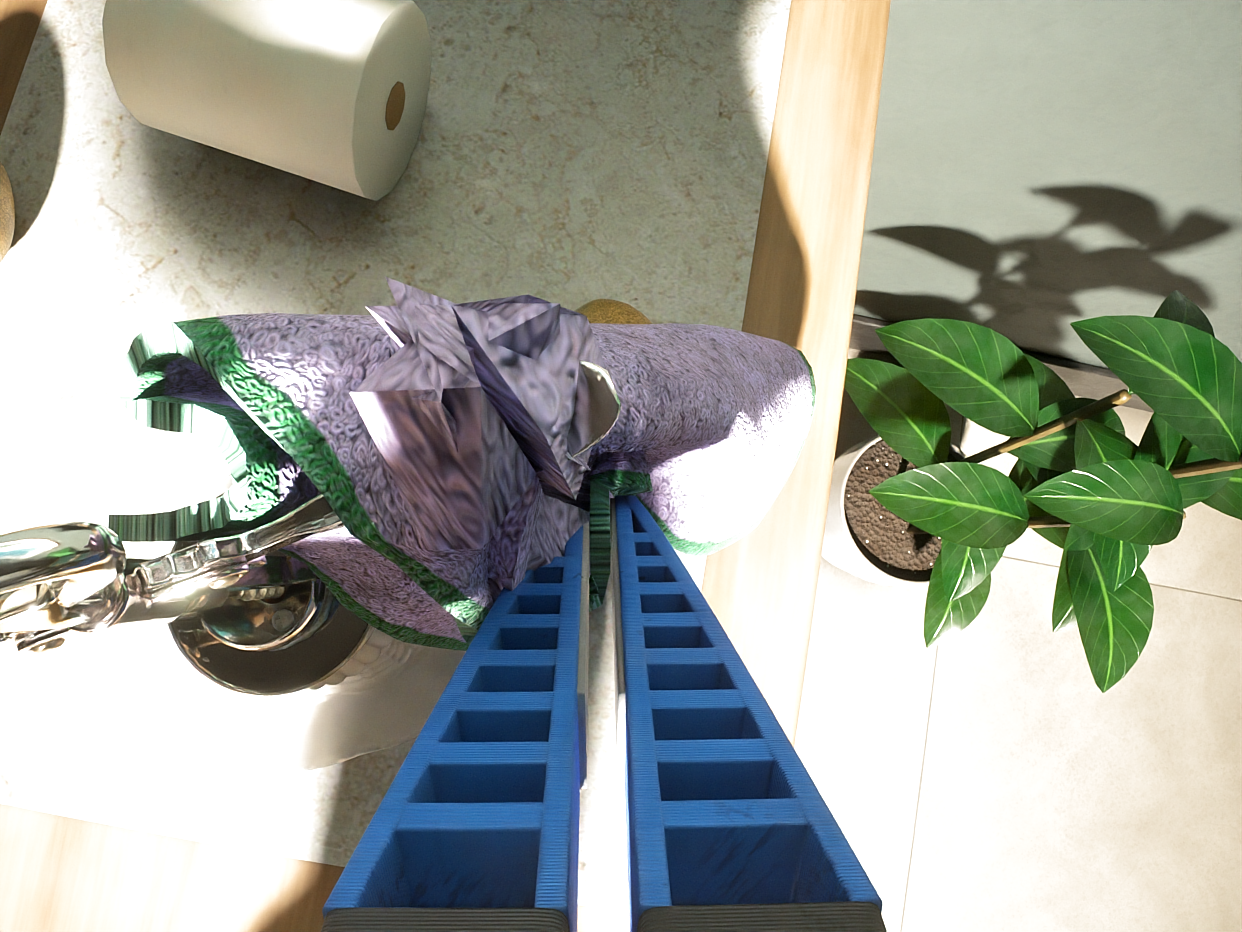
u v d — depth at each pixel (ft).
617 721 0.330
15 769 0.759
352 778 0.785
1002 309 2.917
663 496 0.571
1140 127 1.787
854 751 3.301
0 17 0.867
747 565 0.851
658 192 0.897
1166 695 3.446
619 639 0.358
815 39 0.946
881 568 2.900
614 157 0.899
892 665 3.363
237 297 0.842
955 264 2.638
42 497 0.797
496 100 0.897
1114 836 3.341
